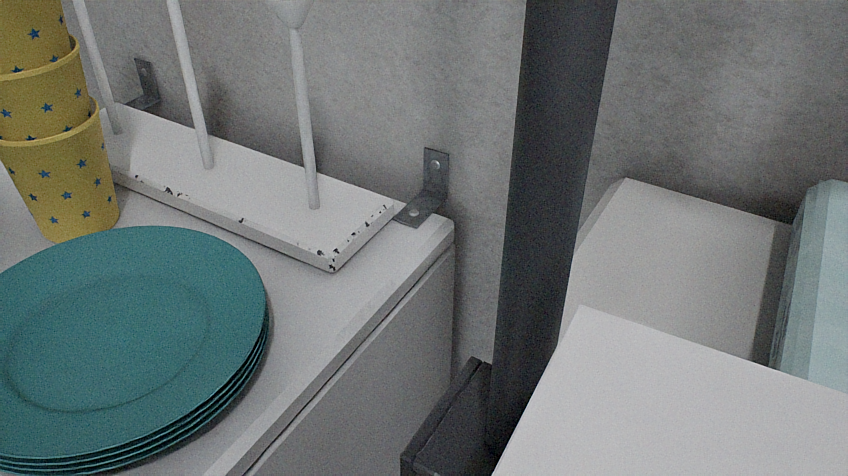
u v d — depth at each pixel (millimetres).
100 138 483
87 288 438
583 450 125
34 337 405
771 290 347
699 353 143
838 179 391
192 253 452
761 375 139
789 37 365
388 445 557
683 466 123
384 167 572
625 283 351
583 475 121
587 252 371
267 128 622
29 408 360
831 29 353
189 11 593
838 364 257
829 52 359
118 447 338
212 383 364
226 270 438
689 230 386
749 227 388
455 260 587
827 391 136
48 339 404
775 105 387
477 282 587
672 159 436
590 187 479
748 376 139
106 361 391
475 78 480
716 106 404
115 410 358
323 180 537
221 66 609
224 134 659
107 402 368
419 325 532
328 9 514
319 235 482
